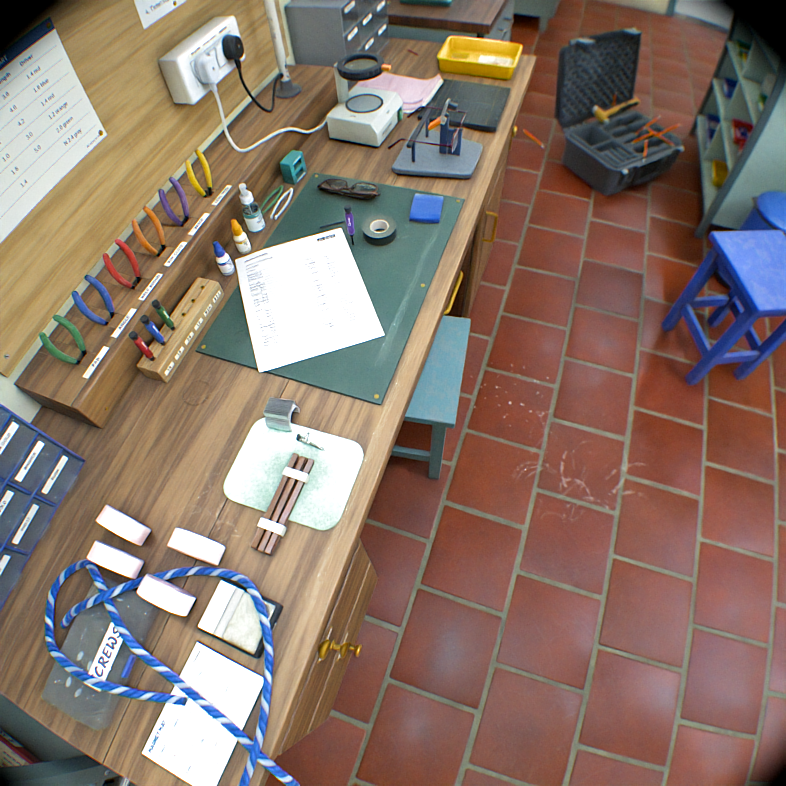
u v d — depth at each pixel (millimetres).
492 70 1132
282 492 639
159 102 771
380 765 1128
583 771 1090
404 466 1513
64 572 599
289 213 921
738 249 1300
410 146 900
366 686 1221
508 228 2006
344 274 832
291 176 951
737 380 1597
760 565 1296
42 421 729
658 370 1633
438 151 975
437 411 1094
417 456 1368
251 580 598
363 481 653
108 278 774
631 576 1314
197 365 763
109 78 657
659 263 1875
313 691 828
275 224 915
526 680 1205
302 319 788
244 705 524
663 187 2110
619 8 3230
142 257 792
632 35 1849
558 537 1381
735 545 1330
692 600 1270
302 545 616
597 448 1507
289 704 527
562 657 1226
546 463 1492
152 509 649
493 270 1893
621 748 1107
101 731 514
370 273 831
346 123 987
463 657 1243
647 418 1547
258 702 529
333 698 1107
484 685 1208
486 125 1019
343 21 1066
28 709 525
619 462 1480
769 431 1497
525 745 1131
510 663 1229
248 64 958
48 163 614
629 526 1382
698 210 2028
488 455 1516
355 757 1139
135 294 750
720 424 1521
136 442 701
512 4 1539
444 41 1290
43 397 676
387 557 1381
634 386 1610
